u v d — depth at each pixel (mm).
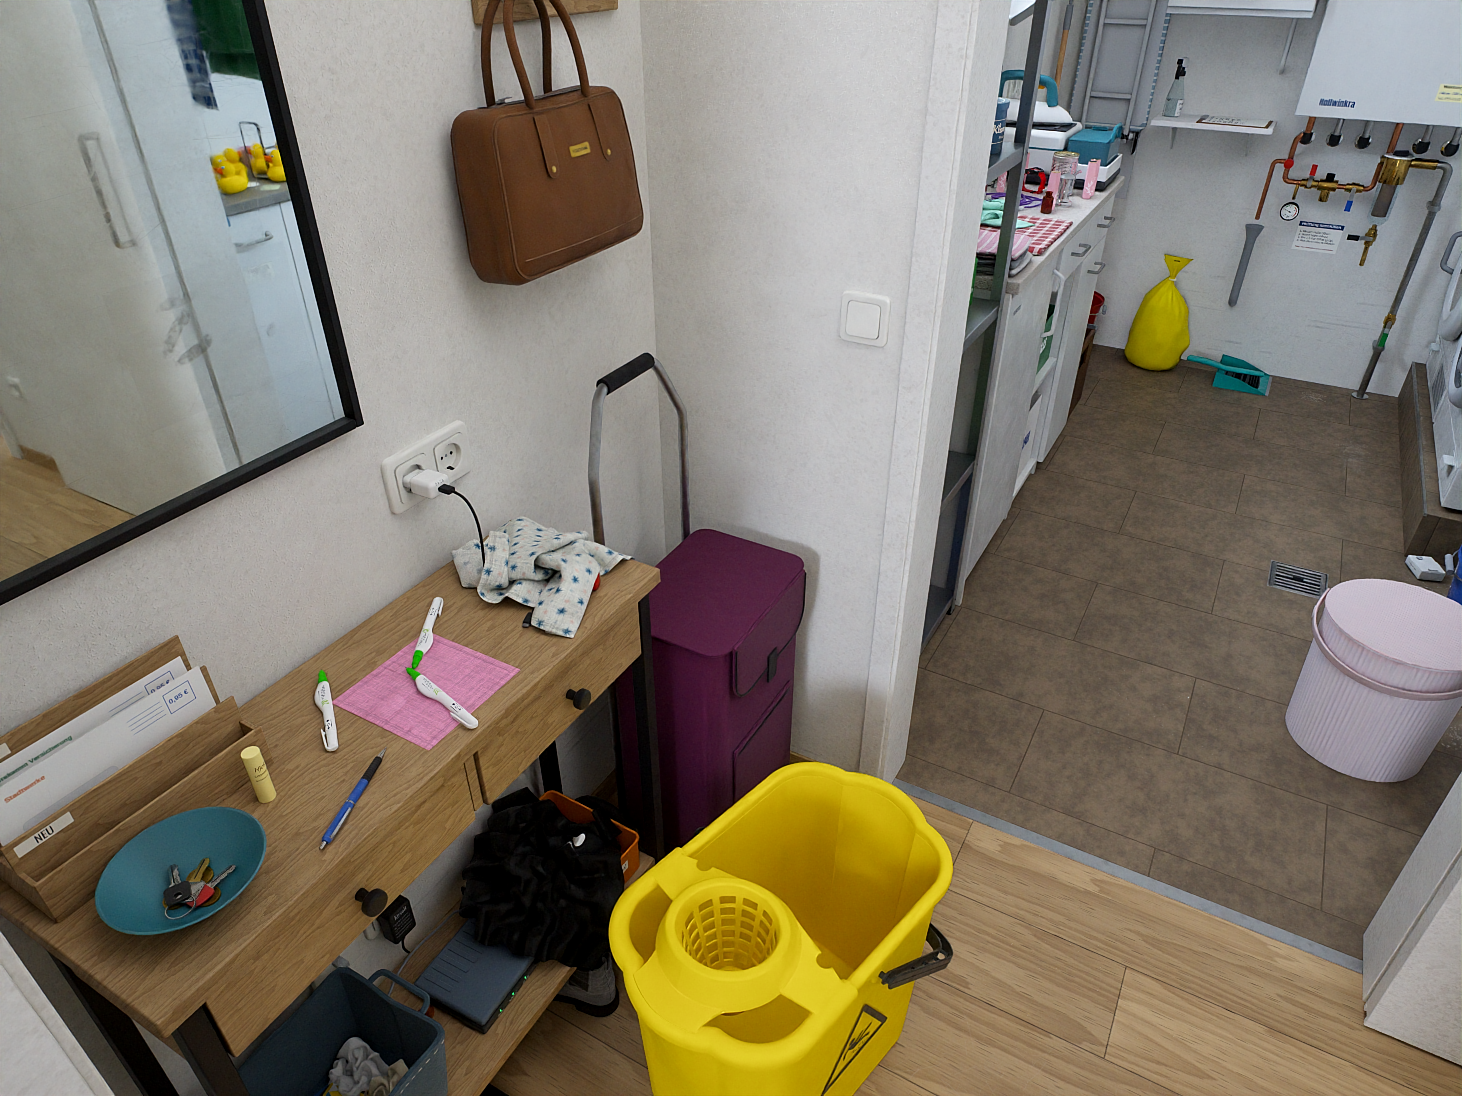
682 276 1629
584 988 1594
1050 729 2220
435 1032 1271
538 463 1522
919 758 2145
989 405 2291
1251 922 1790
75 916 888
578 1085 1544
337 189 1066
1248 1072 1559
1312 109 3278
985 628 2537
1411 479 3040
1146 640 2493
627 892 1343
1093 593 2668
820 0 1301
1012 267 2126
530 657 1199
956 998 1667
